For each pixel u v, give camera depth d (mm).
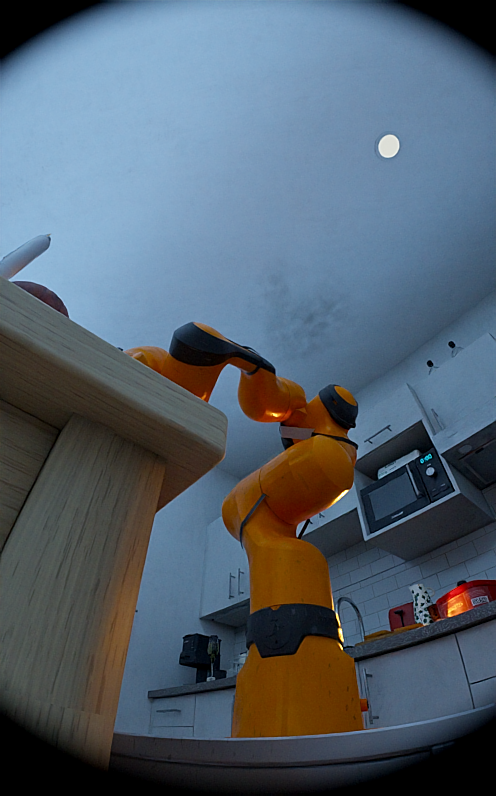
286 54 1496
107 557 135
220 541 2658
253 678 366
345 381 2747
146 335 2491
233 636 2457
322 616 397
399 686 994
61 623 110
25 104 1587
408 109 1628
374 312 2370
